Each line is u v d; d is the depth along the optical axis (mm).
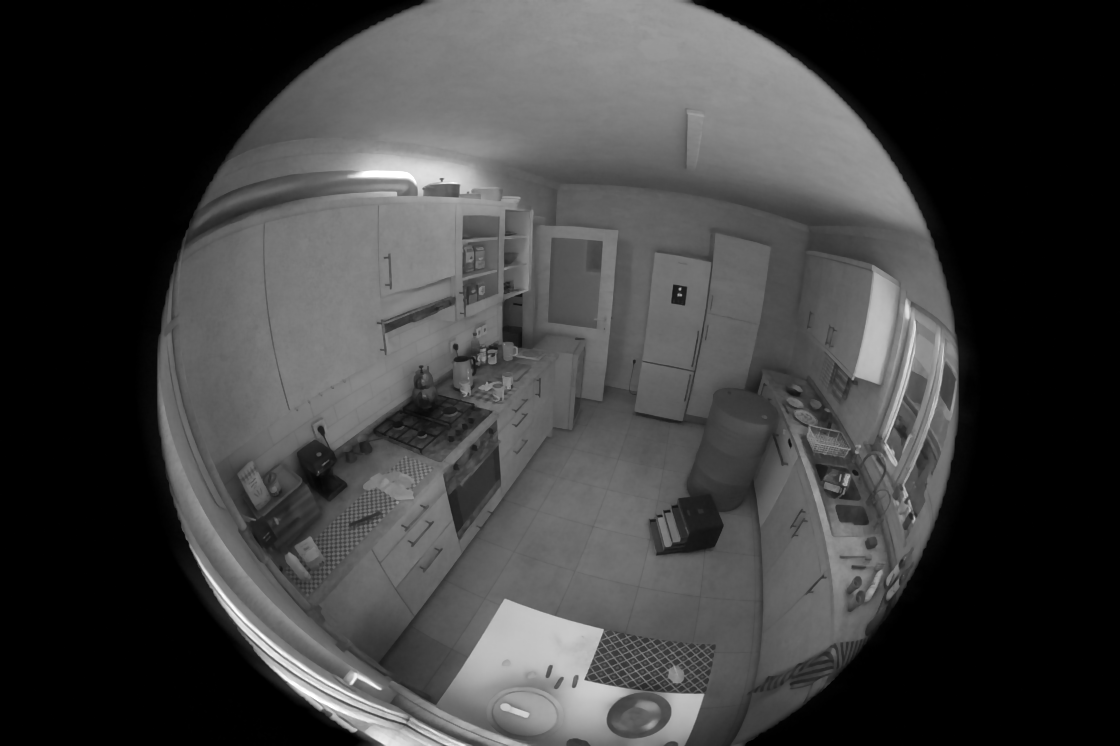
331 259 1029
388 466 1585
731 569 1965
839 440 1808
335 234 1006
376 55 370
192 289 408
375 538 1159
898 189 417
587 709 693
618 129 1335
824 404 2390
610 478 2949
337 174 975
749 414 2275
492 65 638
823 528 1178
